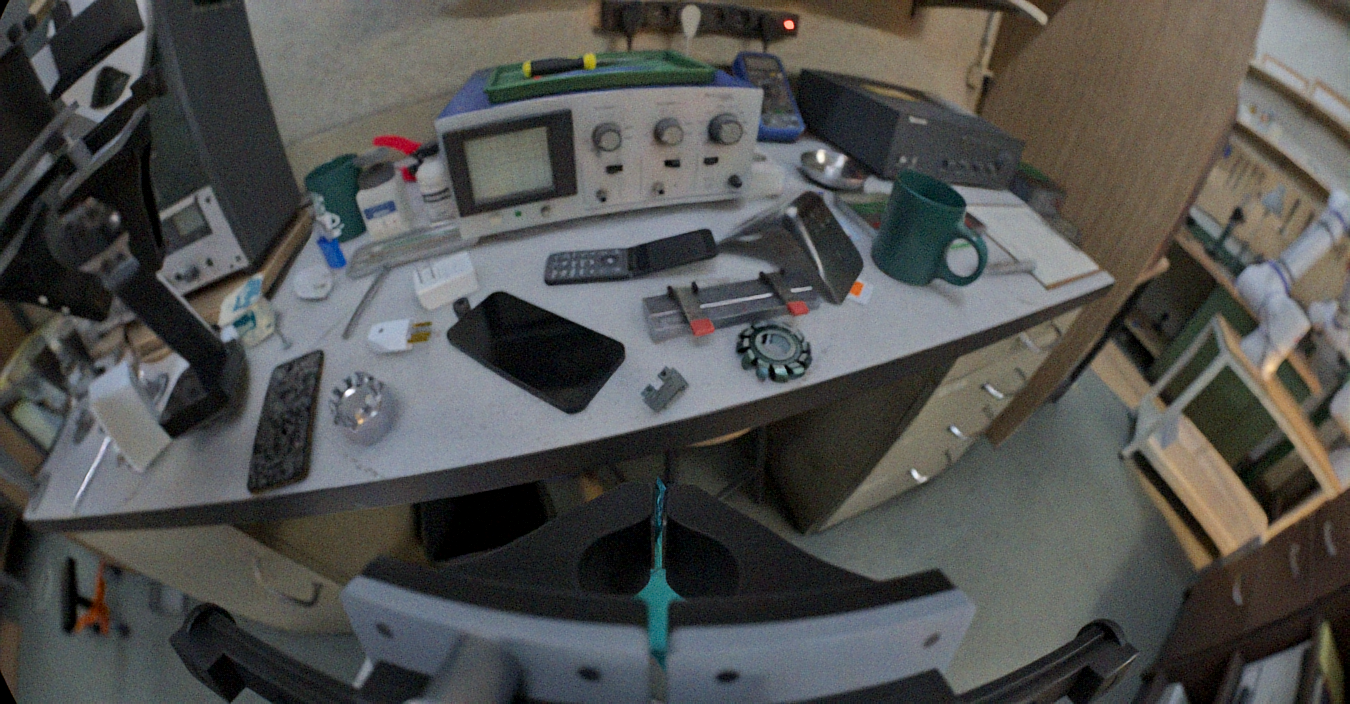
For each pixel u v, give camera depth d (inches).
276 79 15.29
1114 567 32.48
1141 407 46.99
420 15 18.01
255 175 11.33
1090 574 32.59
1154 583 29.17
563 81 12.99
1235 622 12.43
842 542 38.63
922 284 16.09
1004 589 33.34
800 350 12.54
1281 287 19.15
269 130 11.89
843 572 2.66
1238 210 33.54
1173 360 50.85
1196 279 53.26
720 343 13.13
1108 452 45.91
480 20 20.18
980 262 13.58
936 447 30.80
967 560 36.36
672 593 6.79
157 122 5.37
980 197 25.97
